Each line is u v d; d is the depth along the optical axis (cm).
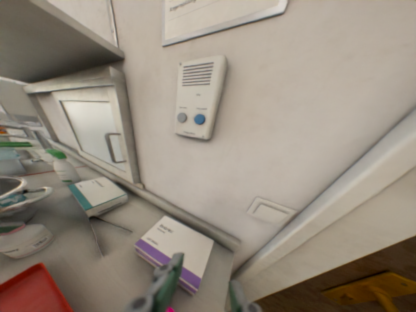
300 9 11.7
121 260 25.0
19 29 20.7
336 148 14.4
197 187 30.4
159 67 22.2
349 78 11.9
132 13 20.7
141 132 33.2
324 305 24.8
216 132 21.6
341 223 15.9
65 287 20.0
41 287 19.5
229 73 16.9
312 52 12.4
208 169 26.1
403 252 15.1
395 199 12.5
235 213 27.3
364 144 13.1
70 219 32.8
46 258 23.5
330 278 21.6
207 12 15.2
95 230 30.7
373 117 12.1
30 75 50.4
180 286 22.2
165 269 8.3
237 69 16.2
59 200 39.2
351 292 20.1
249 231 27.3
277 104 15.6
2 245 20.1
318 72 12.7
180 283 21.3
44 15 16.8
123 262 24.7
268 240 25.5
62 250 25.2
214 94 16.9
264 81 15.3
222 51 16.3
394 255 15.6
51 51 26.9
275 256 23.0
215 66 15.3
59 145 88.6
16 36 23.0
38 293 18.8
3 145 81.4
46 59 31.7
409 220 12.6
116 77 26.2
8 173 47.8
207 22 15.6
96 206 33.8
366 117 12.3
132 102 30.1
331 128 13.9
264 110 16.5
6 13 17.5
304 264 21.4
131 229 32.5
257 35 14.0
